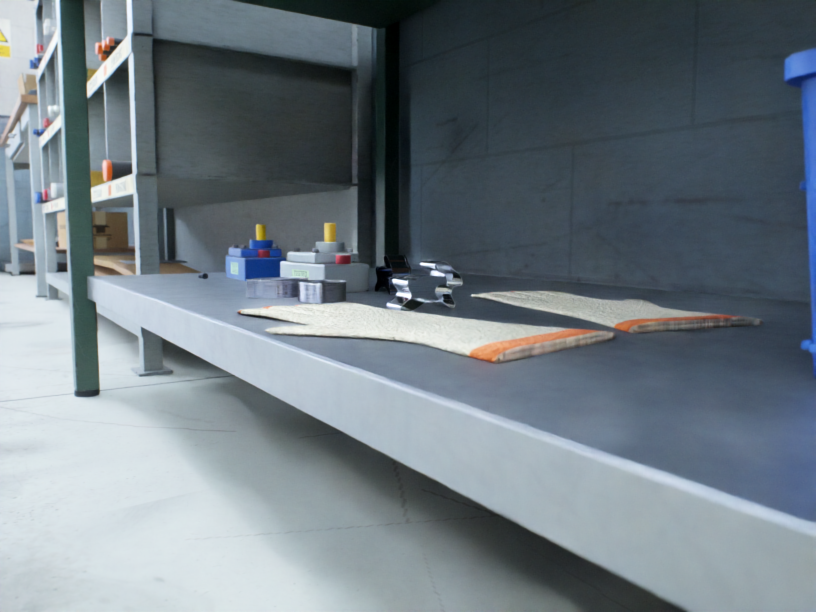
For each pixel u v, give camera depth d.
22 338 1.903
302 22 1.569
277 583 0.581
